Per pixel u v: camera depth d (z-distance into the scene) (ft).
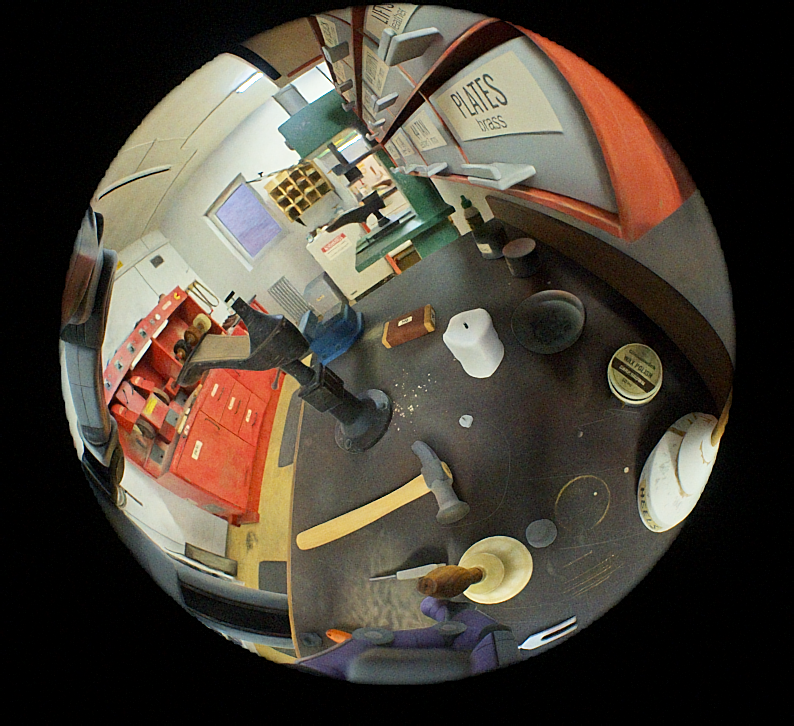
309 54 1.042
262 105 6.086
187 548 3.833
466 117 0.389
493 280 1.688
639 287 0.817
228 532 5.529
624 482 0.564
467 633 0.228
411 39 0.185
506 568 0.529
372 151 2.672
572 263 1.349
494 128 0.339
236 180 8.102
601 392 0.831
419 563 0.789
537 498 0.741
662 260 0.621
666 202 0.167
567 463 0.757
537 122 0.230
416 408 1.360
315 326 2.280
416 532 0.897
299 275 10.747
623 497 0.532
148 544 0.565
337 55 0.476
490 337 1.151
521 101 0.218
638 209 0.180
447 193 3.708
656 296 0.710
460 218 4.049
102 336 0.441
